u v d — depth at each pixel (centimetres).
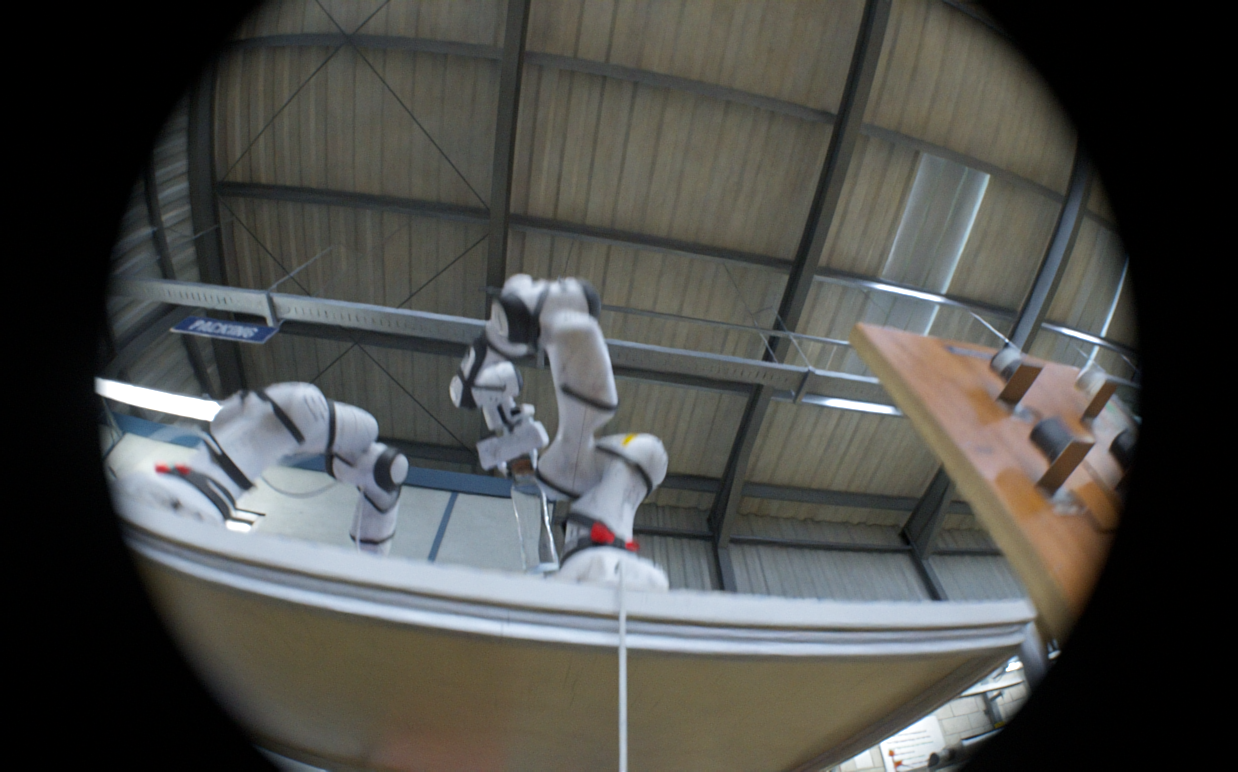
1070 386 121.9
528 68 440.6
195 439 259.9
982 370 117.3
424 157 473.8
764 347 587.3
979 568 685.1
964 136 471.8
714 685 60.8
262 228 497.4
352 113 451.1
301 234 506.1
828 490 694.1
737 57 438.8
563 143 473.6
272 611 50.9
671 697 63.4
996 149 474.3
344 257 519.7
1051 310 569.6
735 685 61.0
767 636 49.6
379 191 489.3
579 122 463.3
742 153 482.8
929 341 126.9
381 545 108.7
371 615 43.5
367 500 109.5
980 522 747.2
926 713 67.5
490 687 61.7
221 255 488.8
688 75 447.2
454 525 253.2
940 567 674.8
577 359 78.0
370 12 404.7
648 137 474.1
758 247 526.5
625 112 462.5
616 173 489.9
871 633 51.5
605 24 424.0
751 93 451.8
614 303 554.4
